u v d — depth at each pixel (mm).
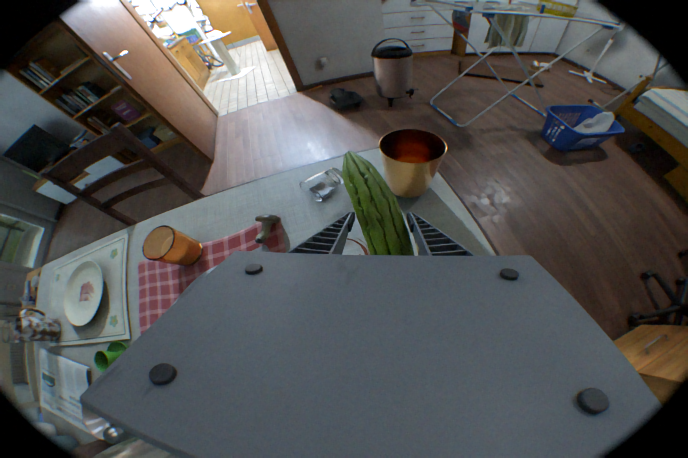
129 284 372
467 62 1751
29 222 1545
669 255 715
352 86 1795
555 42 1573
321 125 1567
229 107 2008
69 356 317
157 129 1684
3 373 308
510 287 59
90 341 323
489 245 296
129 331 322
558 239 927
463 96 1517
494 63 1769
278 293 66
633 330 586
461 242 306
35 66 657
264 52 2936
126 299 354
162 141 1820
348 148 1406
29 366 402
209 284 71
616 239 846
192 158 1687
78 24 426
